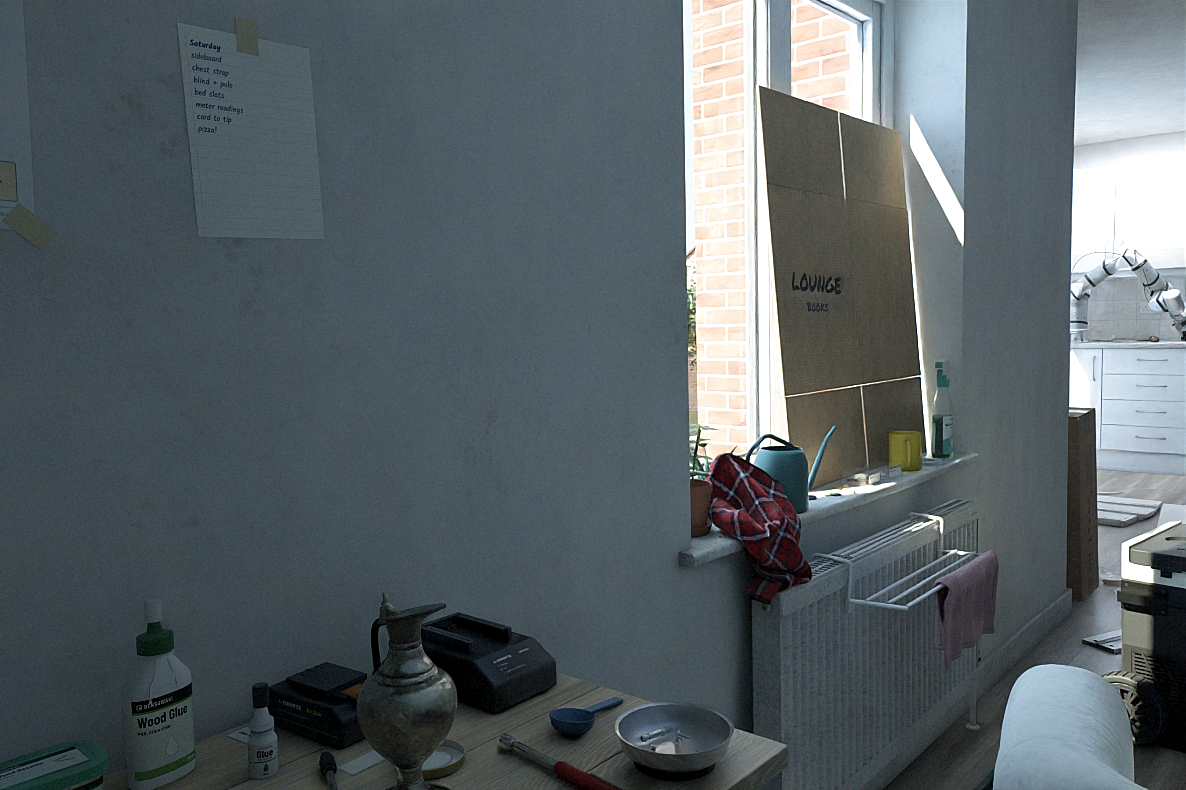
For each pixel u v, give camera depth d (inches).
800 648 69.37
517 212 50.97
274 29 39.77
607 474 57.60
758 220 86.96
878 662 80.23
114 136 35.03
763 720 68.67
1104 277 258.02
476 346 49.01
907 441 92.77
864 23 103.53
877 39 104.01
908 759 94.06
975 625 81.39
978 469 109.19
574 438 55.15
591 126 55.38
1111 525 196.21
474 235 48.65
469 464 48.92
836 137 93.41
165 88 36.39
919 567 86.63
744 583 70.36
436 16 46.31
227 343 38.59
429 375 46.69
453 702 30.28
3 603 32.80
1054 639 129.34
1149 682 97.33
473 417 49.02
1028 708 44.87
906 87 105.77
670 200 61.62
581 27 54.42
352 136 42.84
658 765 32.74
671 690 63.56
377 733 29.27
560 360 54.00
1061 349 133.94
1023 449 122.03
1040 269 124.92
